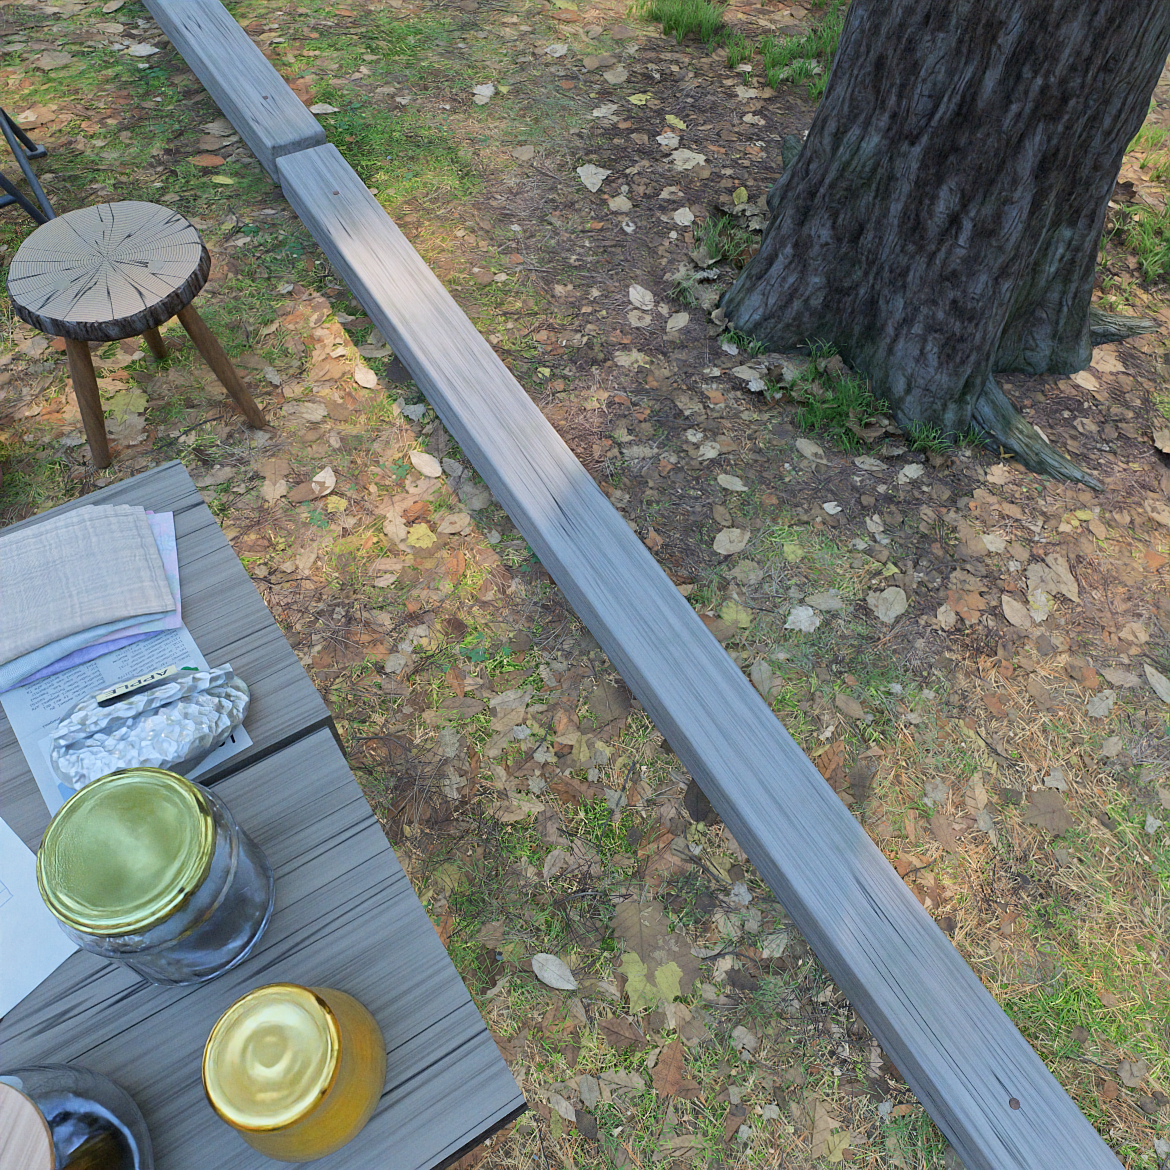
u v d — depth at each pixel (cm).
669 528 170.8
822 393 189.2
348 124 231.0
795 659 158.1
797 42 265.2
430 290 187.9
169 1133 50.7
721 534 170.7
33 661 62.8
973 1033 120.1
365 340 191.6
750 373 193.3
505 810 140.9
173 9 236.3
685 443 181.8
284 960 55.8
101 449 166.8
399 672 151.8
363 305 195.4
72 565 67.5
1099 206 170.0
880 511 176.0
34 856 58.0
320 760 62.6
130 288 144.8
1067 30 135.0
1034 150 149.1
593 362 192.3
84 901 44.3
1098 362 201.8
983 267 164.9
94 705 59.2
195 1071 52.4
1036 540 174.7
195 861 45.6
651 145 234.1
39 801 59.9
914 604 165.5
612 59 254.1
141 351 185.9
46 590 66.2
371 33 253.8
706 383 191.1
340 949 56.4
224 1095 42.5
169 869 45.3
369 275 189.2
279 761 62.4
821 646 159.5
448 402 172.7
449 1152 51.1
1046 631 164.1
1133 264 220.9
